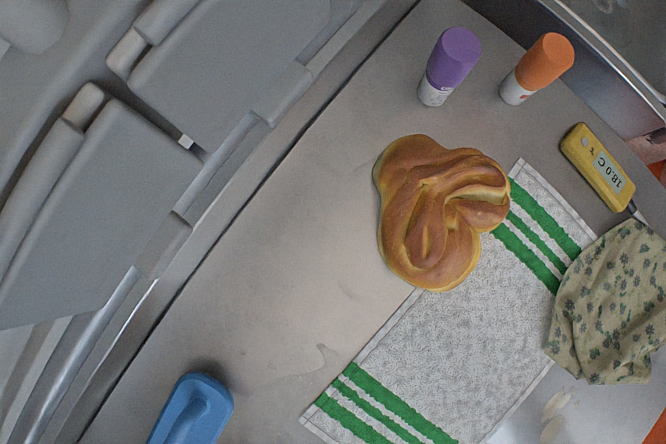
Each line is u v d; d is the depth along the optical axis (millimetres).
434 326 438
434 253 395
